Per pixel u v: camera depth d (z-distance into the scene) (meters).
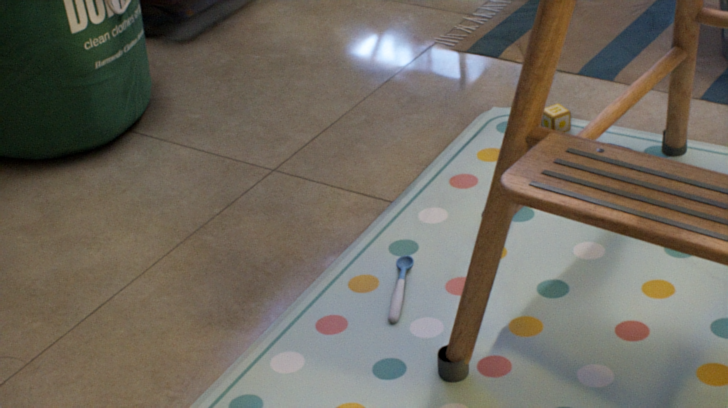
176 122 2.143
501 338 1.592
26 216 1.941
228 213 1.895
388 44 2.312
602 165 1.290
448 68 2.212
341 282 1.721
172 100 2.210
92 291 1.763
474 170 1.924
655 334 1.571
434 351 1.584
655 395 1.481
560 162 1.300
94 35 1.979
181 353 1.632
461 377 1.530
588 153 1.309
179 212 1.910
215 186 1.961
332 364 1.582
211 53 2.350
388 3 2.459
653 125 1.989
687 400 1.469
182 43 2.397
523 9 2.367
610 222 1.211
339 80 2.213
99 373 1.614
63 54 1.960
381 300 1.680
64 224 1.912
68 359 1.643
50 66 1.963
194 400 1.554
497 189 1.420
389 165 1.964
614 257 1.710
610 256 1.712
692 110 2.015
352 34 2.360
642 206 1.223
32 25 1.924
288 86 2.213
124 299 1.740
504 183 1.280
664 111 2.021
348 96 2.162
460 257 1.743
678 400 1.470
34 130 2.019
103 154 2.077
